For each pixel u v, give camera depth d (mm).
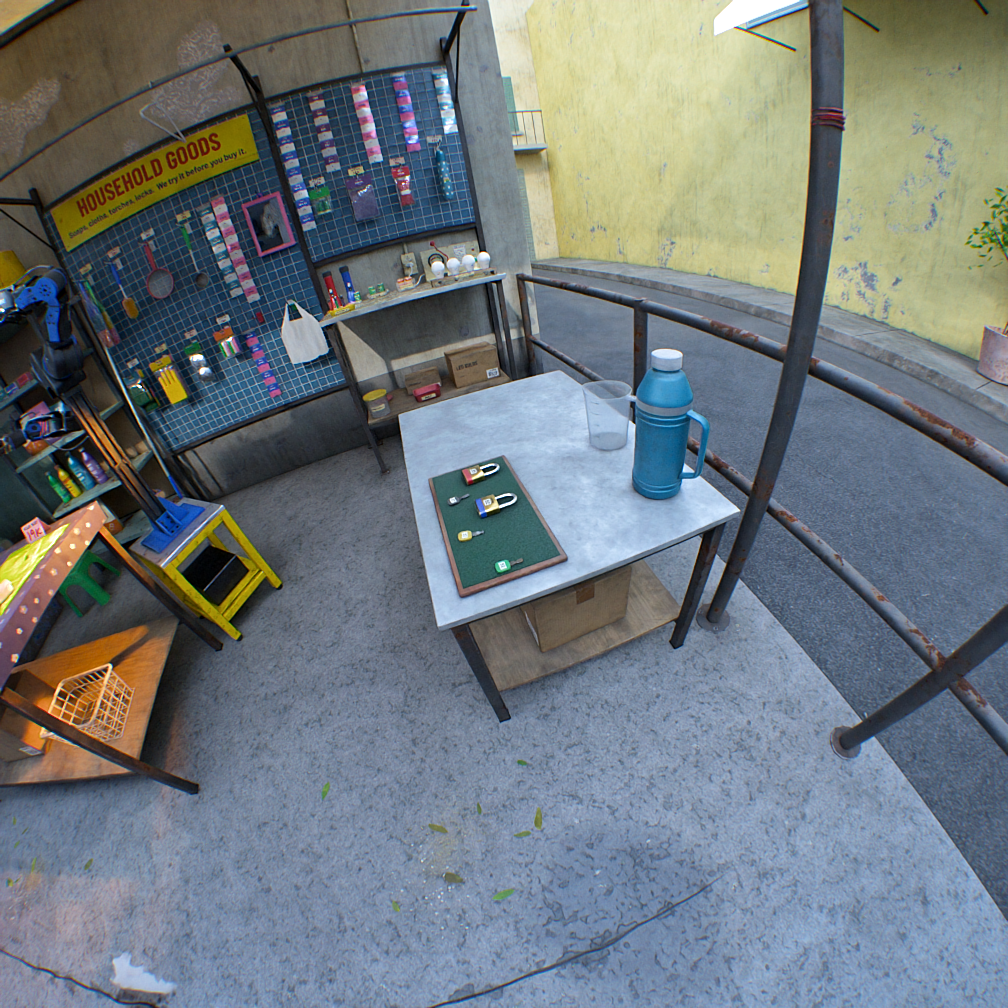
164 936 490
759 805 669
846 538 1201
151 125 938
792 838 587
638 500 750
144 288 1350
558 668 931
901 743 646
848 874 480
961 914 296
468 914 603
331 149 1304
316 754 938
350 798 836
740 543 851
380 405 1853
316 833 760
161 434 1811
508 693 1034
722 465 986
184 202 1204
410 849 728
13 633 464
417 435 1122
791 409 600
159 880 608
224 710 1062
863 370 2304
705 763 782
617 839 692
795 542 1246
